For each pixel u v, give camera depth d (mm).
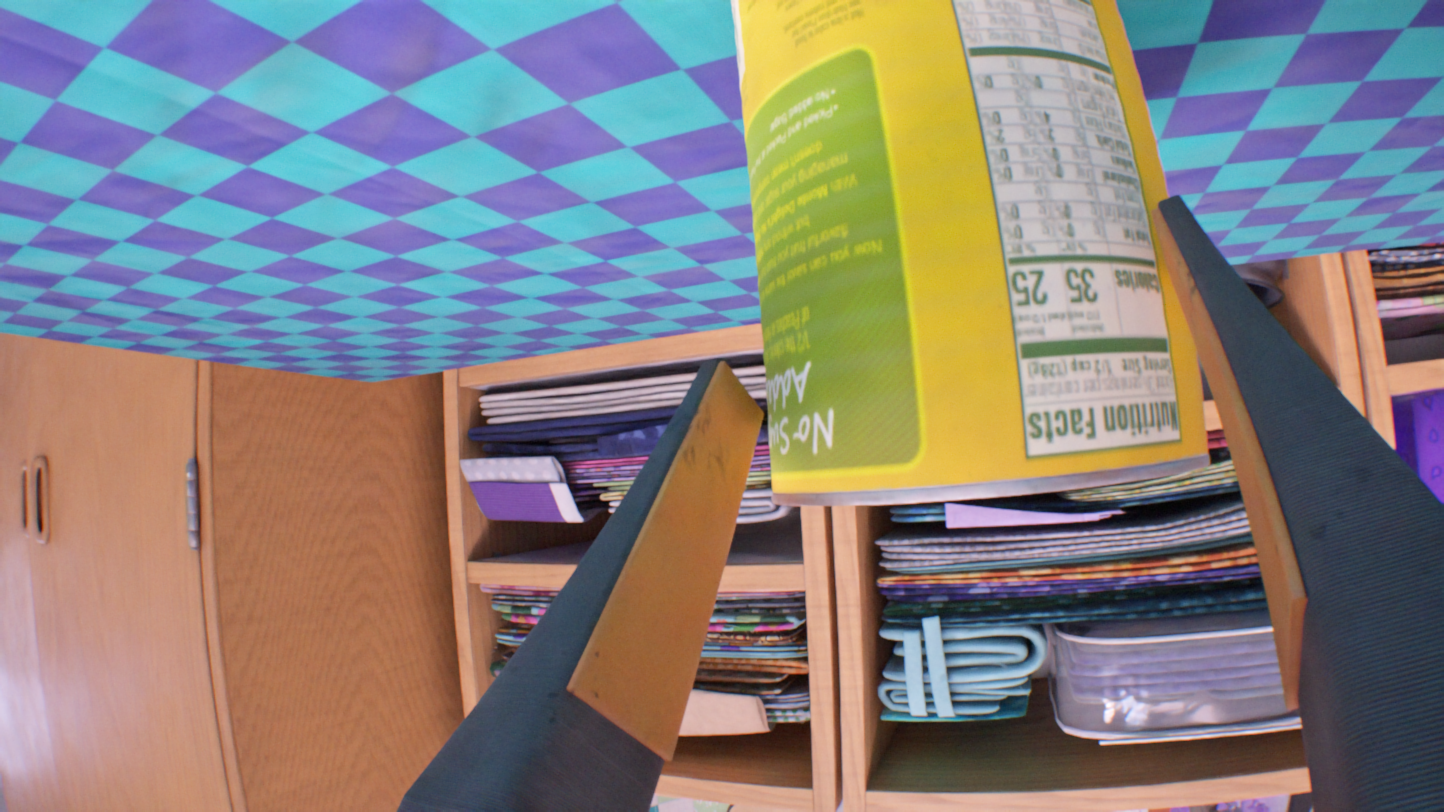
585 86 175
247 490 547
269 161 192
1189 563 477
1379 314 432
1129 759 502
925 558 566
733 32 155
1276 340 56
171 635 525
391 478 705
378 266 305
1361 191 237
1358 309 416
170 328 371
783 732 707
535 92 176
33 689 718
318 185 214
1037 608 532
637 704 86
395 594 687
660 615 94
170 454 539
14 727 771
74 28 111
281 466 583
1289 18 130
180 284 294
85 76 129
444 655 736
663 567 98
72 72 126
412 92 168
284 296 335
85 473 610
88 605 596
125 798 560
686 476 107
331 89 160
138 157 173
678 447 110
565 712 79
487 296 372
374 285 333
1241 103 176
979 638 547
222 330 390
